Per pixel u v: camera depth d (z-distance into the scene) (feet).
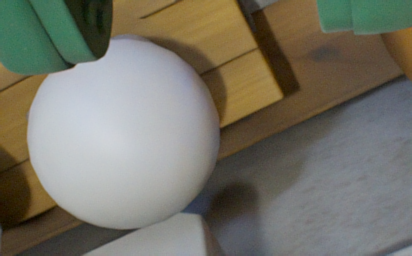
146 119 0.913
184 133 0.936
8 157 1.255
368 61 1.425
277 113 1.442
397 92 1.430
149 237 1.062
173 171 0.935
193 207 1.395
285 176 1.352
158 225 1.078
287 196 1.297
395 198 1.166
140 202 0.936
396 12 0.278
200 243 0.997
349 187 1.242
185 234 1.030
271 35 1.387
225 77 1.247
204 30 1.215
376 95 1.454
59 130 0.917
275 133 1.457
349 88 1.440
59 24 0.279
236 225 1.288
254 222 1.273
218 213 1.343
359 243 1.113
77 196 0.934
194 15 1.204
